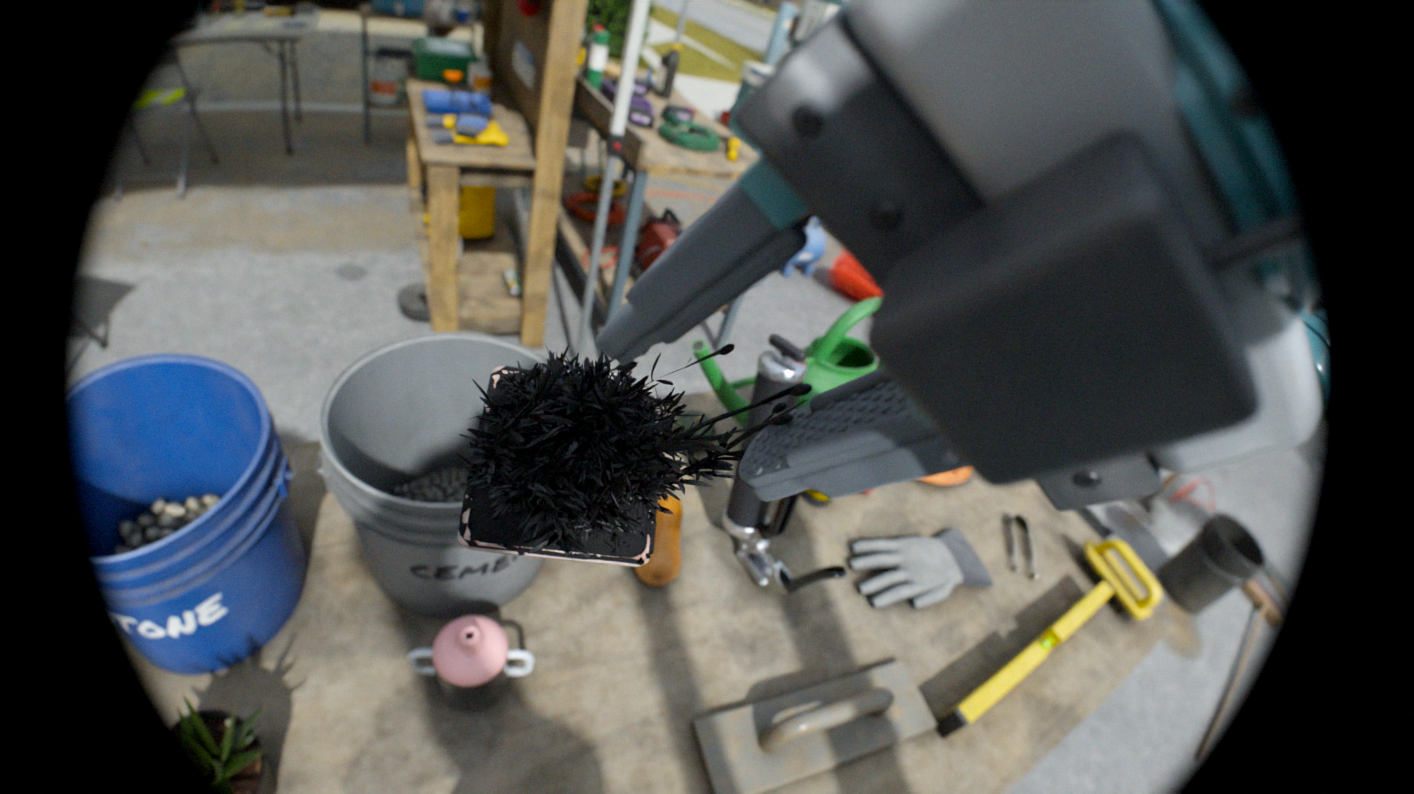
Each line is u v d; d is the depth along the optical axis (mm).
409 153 2627
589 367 222
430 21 3067
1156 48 50
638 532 259
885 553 810
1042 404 62
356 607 578
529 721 542
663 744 559
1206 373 50
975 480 1043
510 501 201
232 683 477
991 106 62
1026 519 962
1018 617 809
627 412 214
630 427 202
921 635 745
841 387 151
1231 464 77
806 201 82
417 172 2707
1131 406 57
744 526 733
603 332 144
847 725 609
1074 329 54
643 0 1369
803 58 68
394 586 562
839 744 589
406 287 2217
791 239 99
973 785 594
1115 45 51
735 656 657
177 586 384
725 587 728
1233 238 50
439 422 687
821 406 156
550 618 634
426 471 725
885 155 72
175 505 545
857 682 654
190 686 456
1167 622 874
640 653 631
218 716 396
